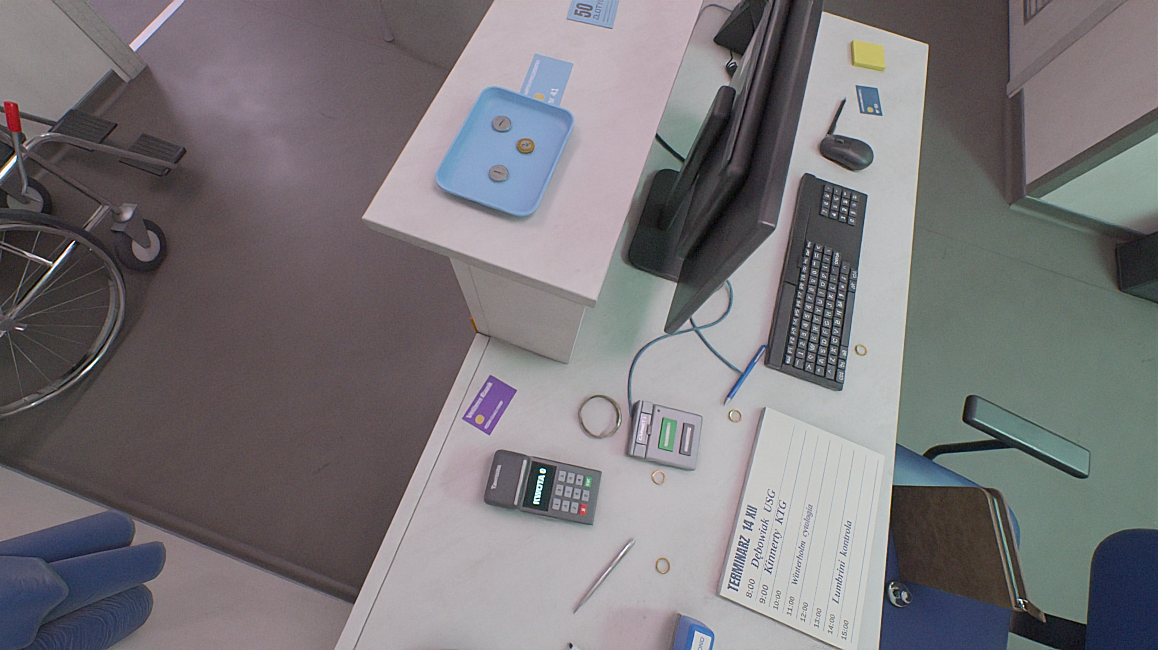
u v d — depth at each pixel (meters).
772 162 0.427
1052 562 1.440
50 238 1.556
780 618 0.663
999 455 1.547
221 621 0.906
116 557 0.716
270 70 1.874
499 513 0.695
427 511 0.688
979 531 0.789
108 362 1.432
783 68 0.516
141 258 1.472
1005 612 0.944
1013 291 1.778
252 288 1.550
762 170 0.449
